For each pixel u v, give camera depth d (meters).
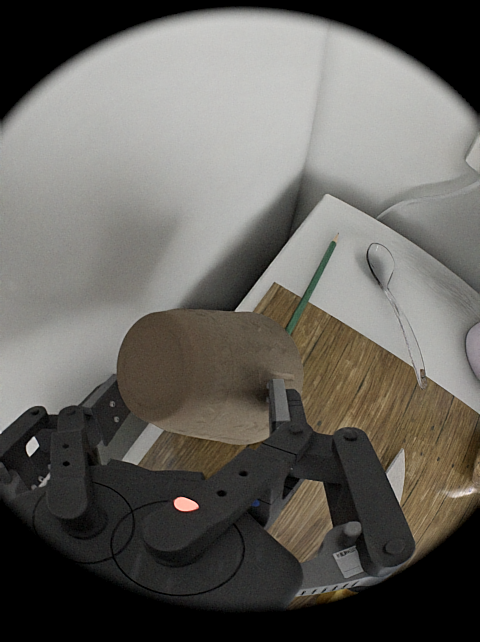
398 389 0.251
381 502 0.052
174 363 0.112
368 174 0.355
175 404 0.105
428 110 0.205
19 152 0.074
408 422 0.235
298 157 0.370
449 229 0.326
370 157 0.327
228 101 0.172
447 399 0.243
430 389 0.249
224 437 0.141
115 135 0.117
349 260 0.315
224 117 0.183
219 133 0.193
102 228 0.154
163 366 0.115
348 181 0.389
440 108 0.190
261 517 0.072
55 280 0.140
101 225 0.152
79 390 0.216
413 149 0.270
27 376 0.147
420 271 0.313
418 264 0.318
